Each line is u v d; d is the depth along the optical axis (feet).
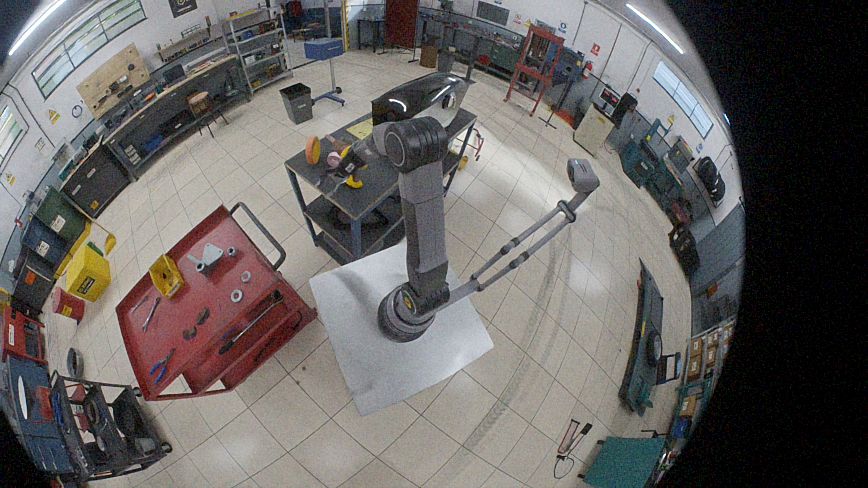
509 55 11.216
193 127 9.832
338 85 10.711
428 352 2.461
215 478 2.683
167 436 3.069
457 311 2.691
